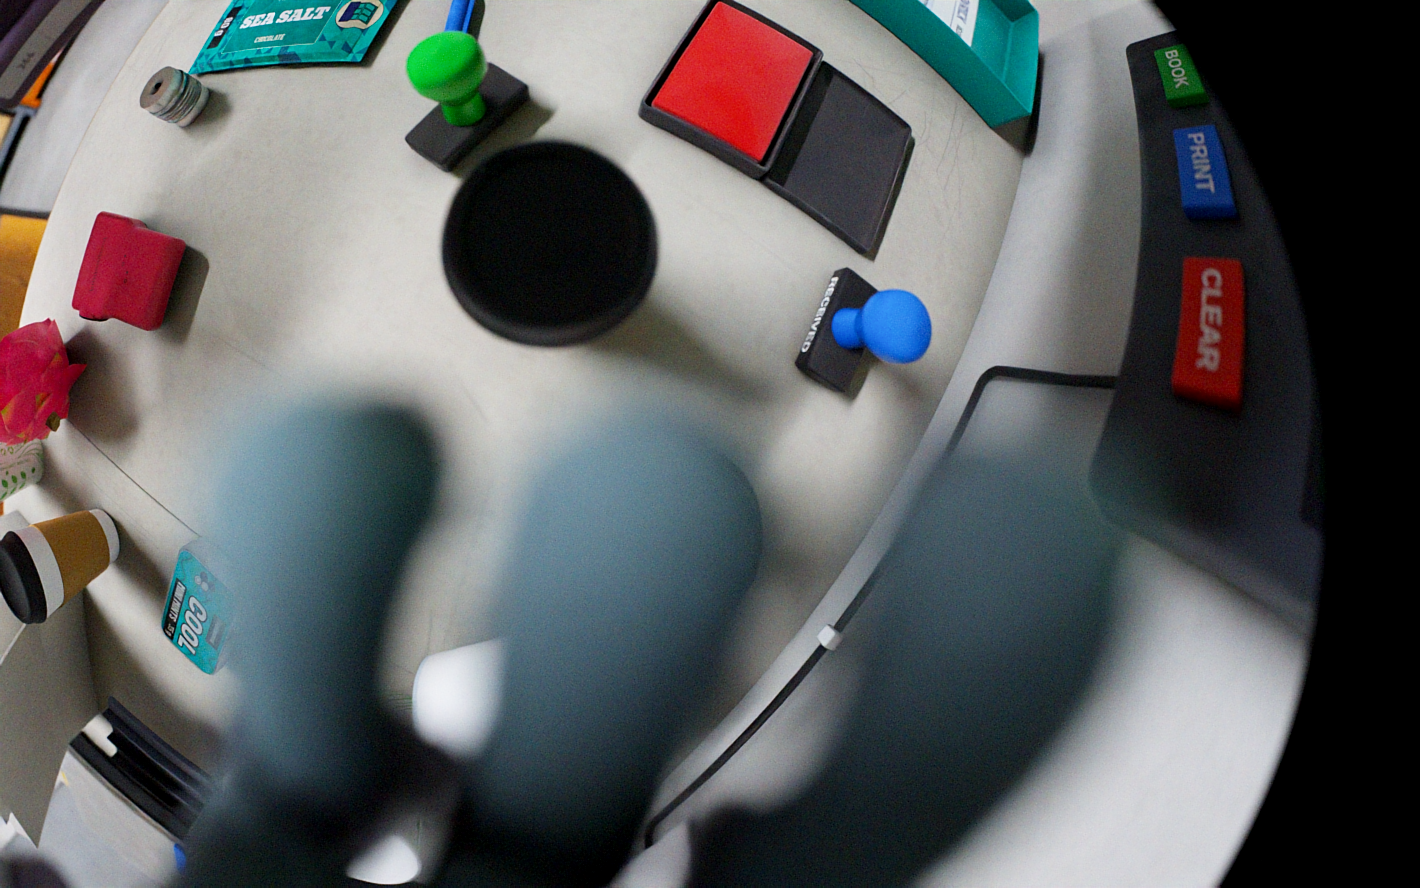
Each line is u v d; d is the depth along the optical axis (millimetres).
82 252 201
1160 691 52
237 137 191
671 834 244
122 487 249
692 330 227
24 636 189
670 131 196
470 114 175
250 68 176
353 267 218
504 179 115
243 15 151
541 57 186
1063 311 144
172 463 245
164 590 270
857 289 202
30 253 533
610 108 196
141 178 191
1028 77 126
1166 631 58
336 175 203
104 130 172
